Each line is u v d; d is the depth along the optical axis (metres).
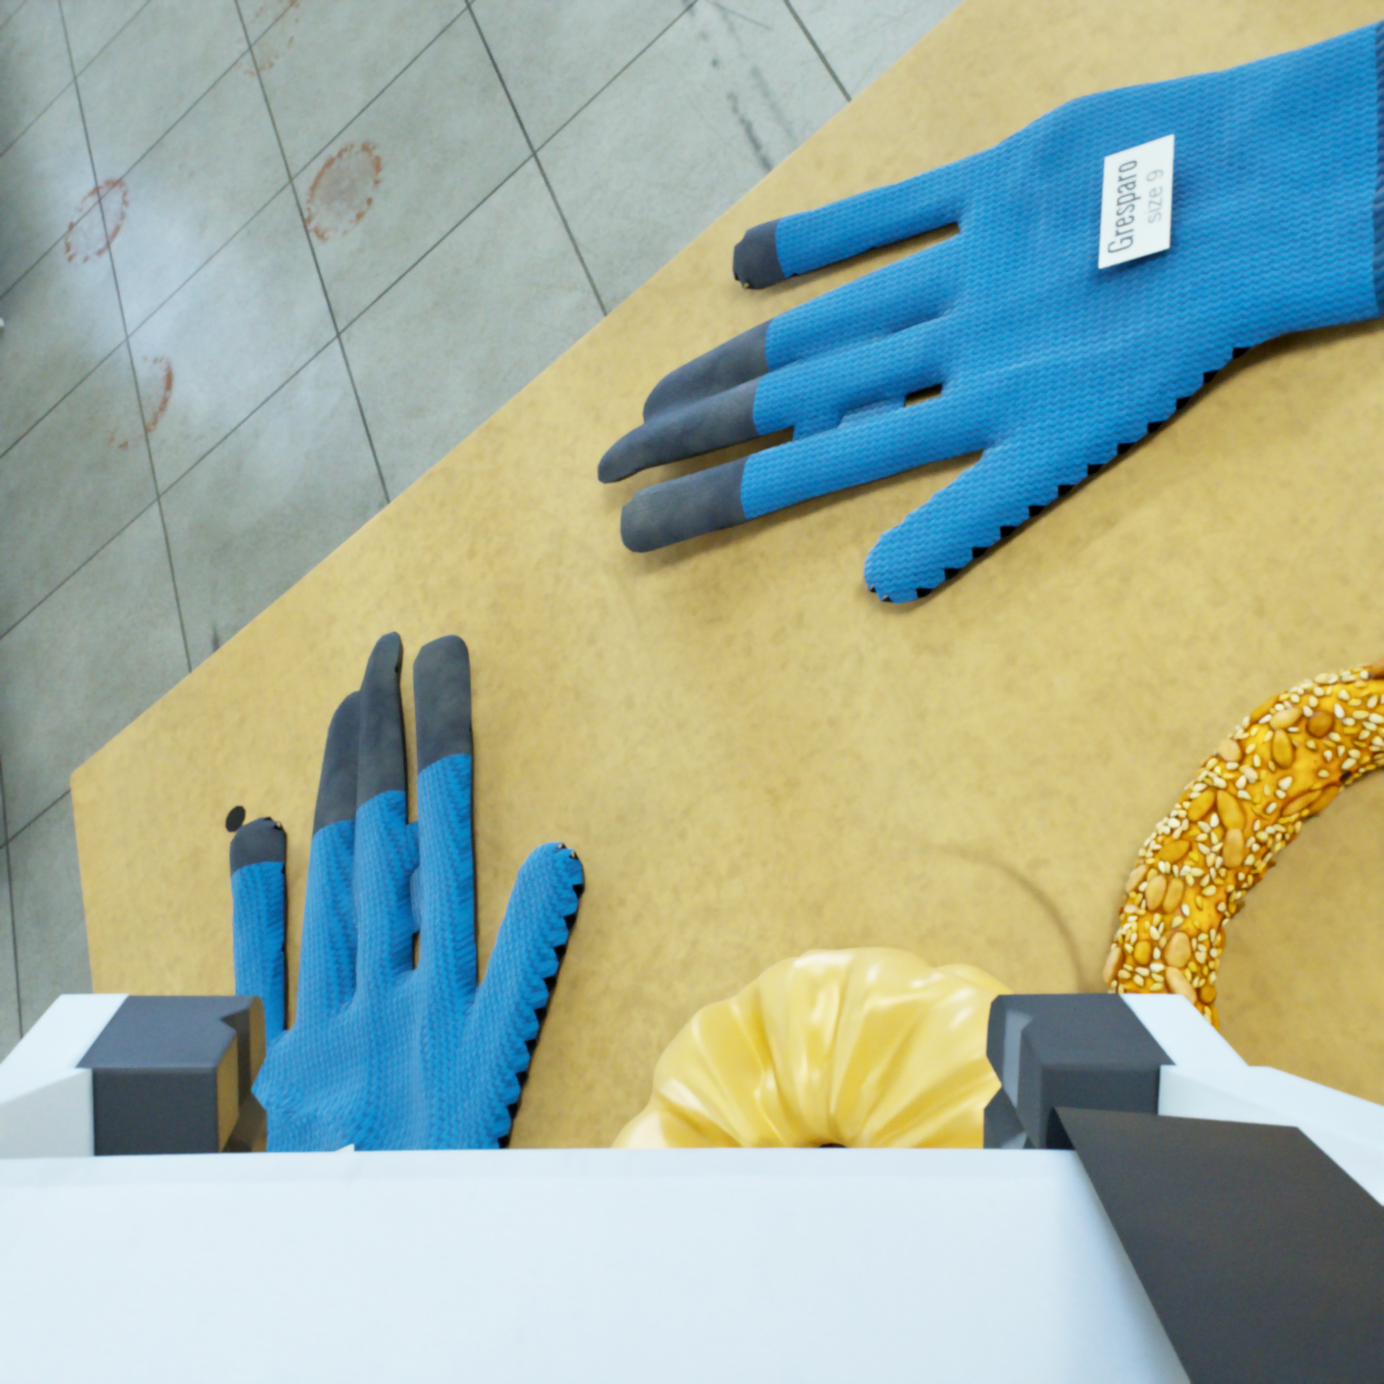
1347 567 0.368
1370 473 0.373
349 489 2.090
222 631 2.133
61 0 3.085
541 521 0.523
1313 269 0.387
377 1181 0.088
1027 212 0.443
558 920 0.447
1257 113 0.411
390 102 2.352
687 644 0.470
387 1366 0.073
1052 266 0.430
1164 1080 0.127
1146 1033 0.134
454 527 0.546
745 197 0.523
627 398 0.521
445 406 2.040
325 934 0.496
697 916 0.434
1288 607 0.373
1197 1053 0.130
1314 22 0.426
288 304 2.319
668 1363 0.073
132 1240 0.082
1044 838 0.386
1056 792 0.388
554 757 0.483
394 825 0.496
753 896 0.426
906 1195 0.087
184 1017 0.134
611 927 0.449
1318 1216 0.079
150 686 2.178
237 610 2.131
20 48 3.113
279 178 2.450
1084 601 0.402
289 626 0.577
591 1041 0.439
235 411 2.299
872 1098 0.360
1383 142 0.392
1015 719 0.401
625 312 0.536
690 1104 0.376
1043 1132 0.128
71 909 2.098
